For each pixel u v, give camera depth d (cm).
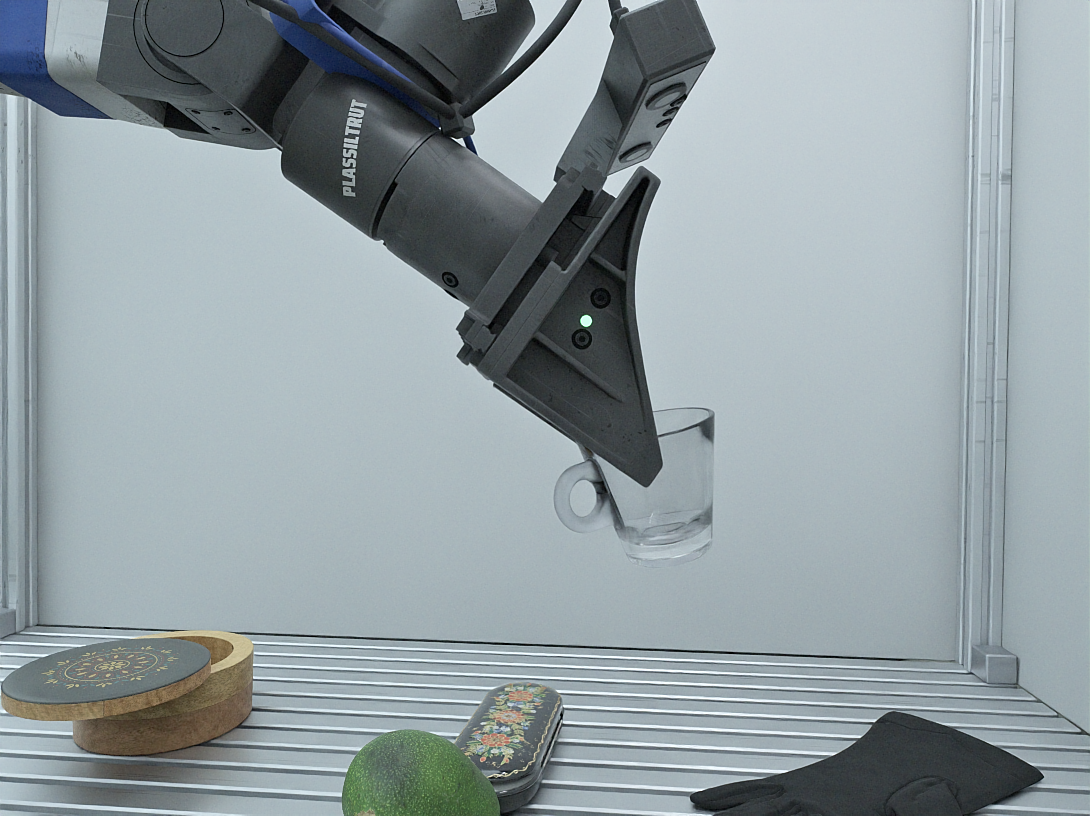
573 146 32.7
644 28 27.8
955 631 74.1
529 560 77.9
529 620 78.0
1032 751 55.1
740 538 75.9
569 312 29.9
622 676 69.2
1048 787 50.2
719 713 61.4
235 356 80.4
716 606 76.2
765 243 75.1
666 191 75.9
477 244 30.9
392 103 31.6
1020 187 68.7
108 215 81.4
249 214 80.0
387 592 79.3
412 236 31.4
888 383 74.3
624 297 29.4
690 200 75.7
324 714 61.1
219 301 80.4
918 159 73.7
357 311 79.1
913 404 74.1
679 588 76.5
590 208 33.2
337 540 79.7
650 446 30.6
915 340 74.0
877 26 73.8
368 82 31.7
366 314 79.0
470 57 31.2
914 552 74.3
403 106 31.9
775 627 75.7
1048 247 64.1
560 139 76.8
